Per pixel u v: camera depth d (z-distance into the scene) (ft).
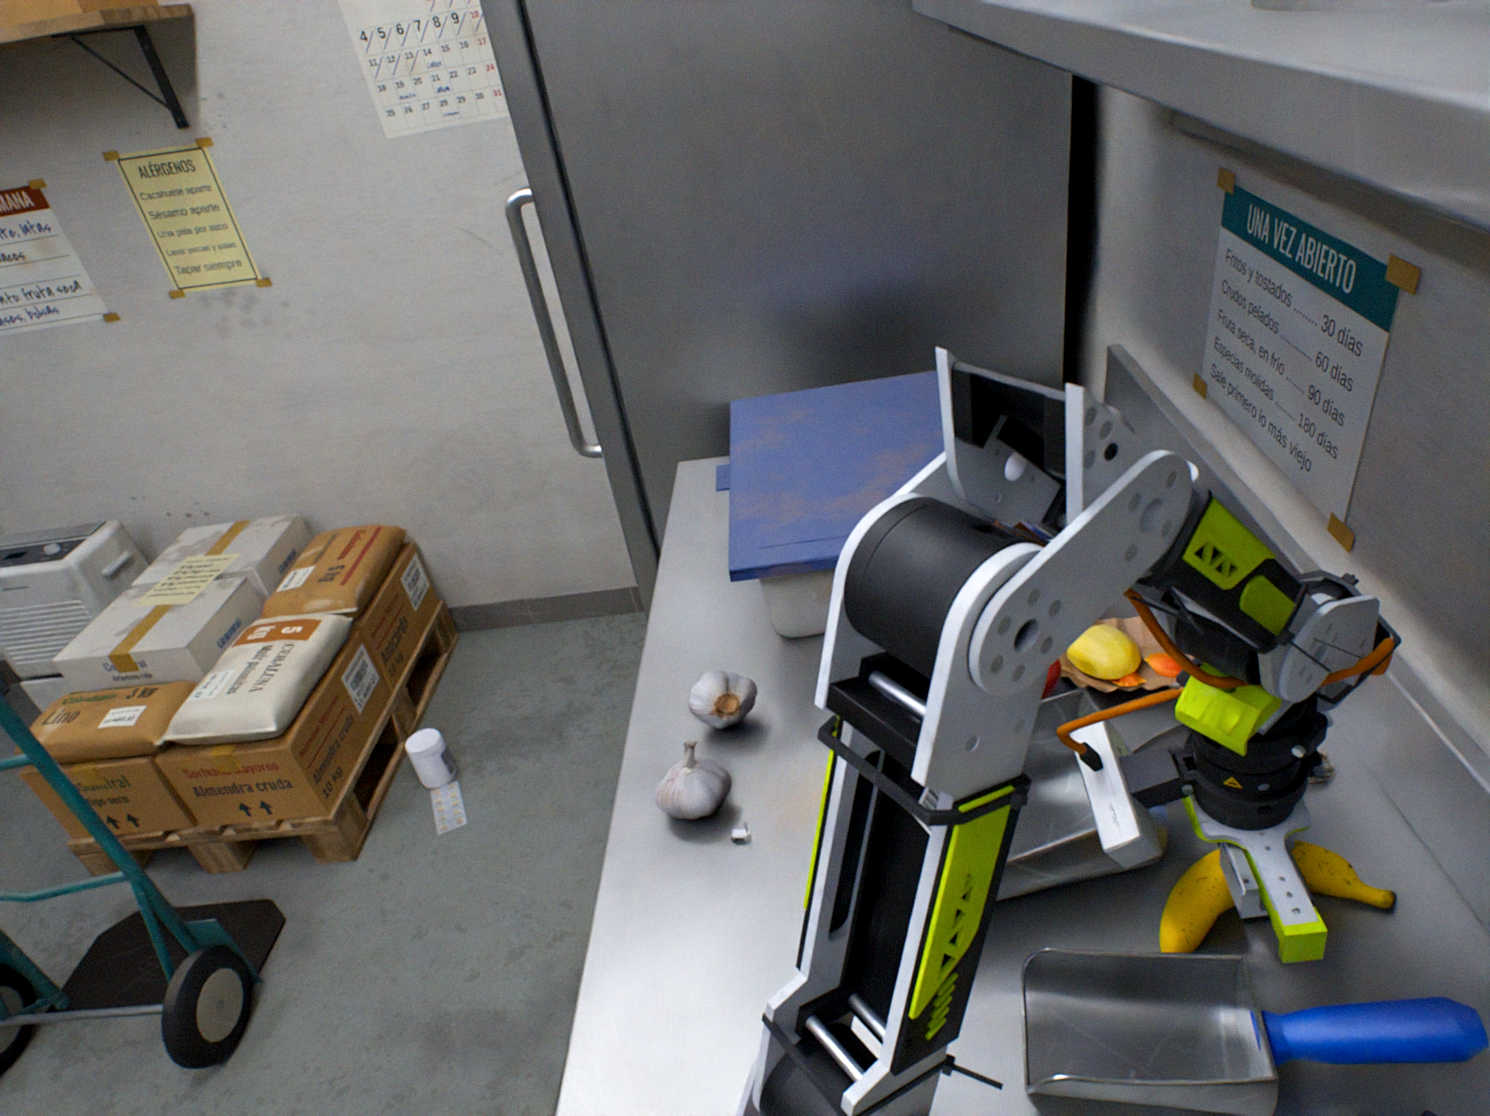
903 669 1.181
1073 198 4.583
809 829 2.461
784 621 3.110
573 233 4.201
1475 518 1.957
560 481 7.964
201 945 5.549
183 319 7.211
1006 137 3.946
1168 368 3.592
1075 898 2.175
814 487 3.225
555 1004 5.447
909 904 1.303
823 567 2.878
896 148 3.976
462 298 7.094
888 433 3.490
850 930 1.370
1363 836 2.200
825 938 1.342
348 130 6.448
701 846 2.467
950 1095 1.850
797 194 4.084
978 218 4.131
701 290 4.324
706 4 3.691
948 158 3.995
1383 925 2.011
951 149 3.975
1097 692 2.729
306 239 6.863
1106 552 1.015
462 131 6.444
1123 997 1.936
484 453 7.824
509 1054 5.230
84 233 6.857
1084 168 4.350
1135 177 3.702
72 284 7.060
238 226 6.809
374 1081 5.214
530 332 7.236
